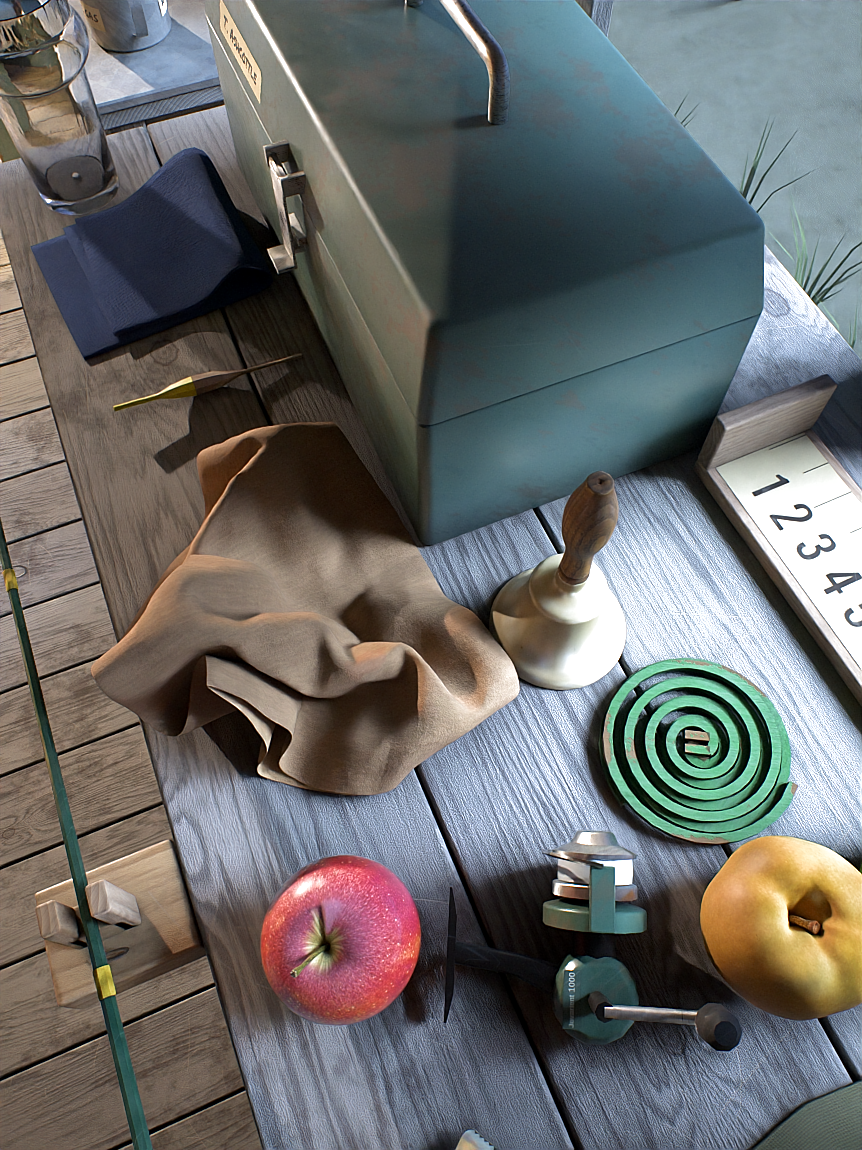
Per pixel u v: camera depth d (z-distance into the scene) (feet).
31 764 4.684
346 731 1.645
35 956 4.243
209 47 3.229
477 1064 1.442
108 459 1.988
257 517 1.789
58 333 2.159
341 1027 1.466
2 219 2.342
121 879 1.579
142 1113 1.327
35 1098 3.968
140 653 1.468
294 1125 1.401
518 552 1.883
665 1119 1.407
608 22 2.599
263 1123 1.402
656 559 1.877
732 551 1.886
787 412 1.861
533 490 1.854
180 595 1.515
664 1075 1.435
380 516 1.870
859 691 1.710
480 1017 1.474
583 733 1.700
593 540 1.412
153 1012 4.186
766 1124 1.404
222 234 2.168
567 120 1.619
